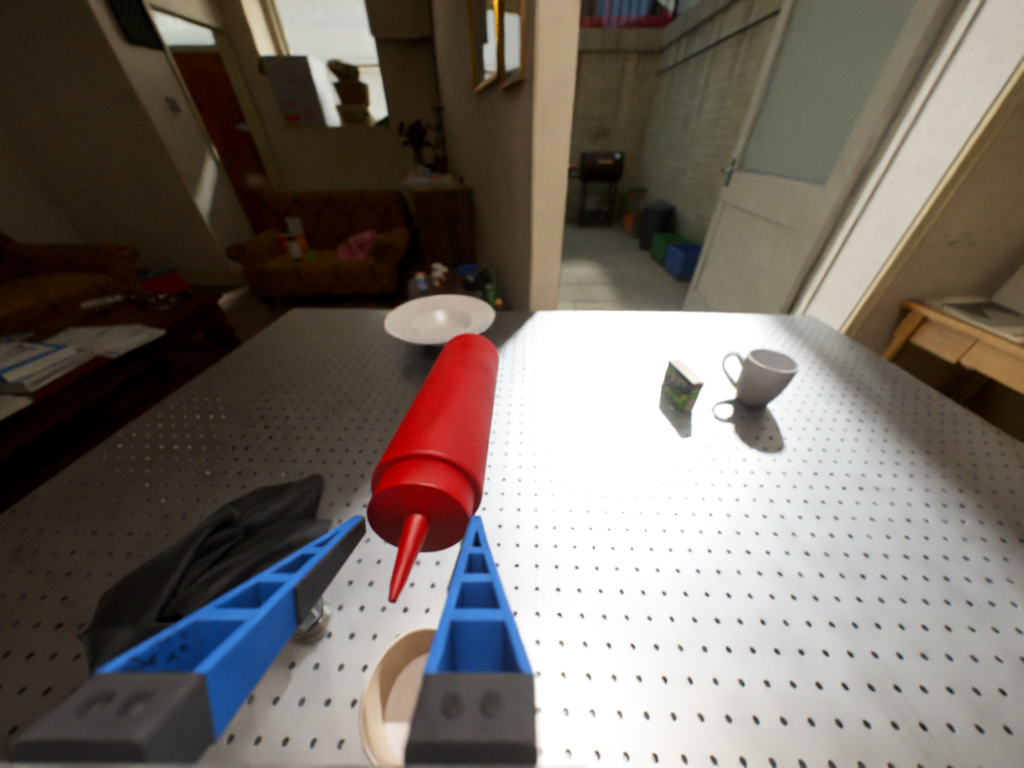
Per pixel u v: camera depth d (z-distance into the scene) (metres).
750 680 0.315
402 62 3.139
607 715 0.295
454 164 2.854
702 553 0.412
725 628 0.348
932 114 0.943
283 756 0.275
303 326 0.914
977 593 0.376
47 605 0.364
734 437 0.574
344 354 0.797
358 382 0.702
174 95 2.576
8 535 0.429
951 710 0.298
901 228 1.018
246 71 3.196
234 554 0.392
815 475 0.508
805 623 0.352
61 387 1.185
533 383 0.701
